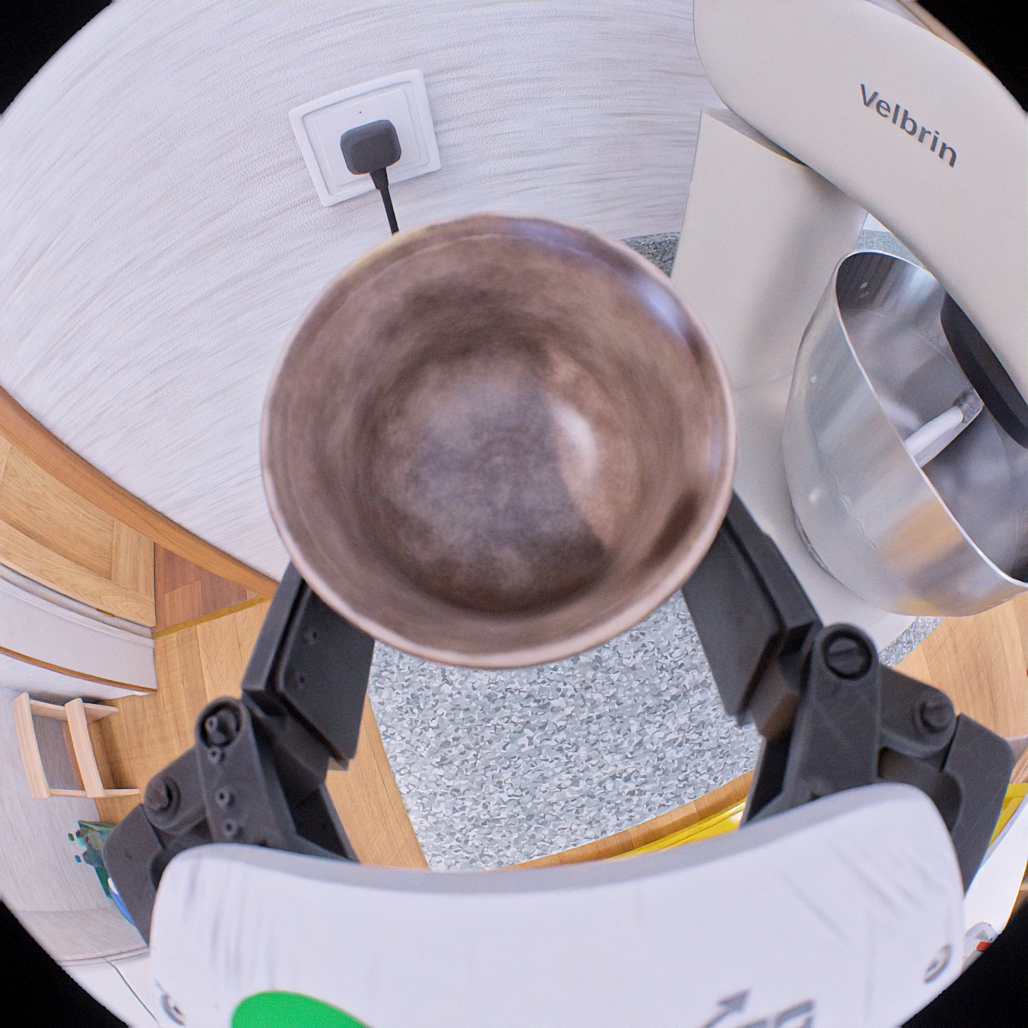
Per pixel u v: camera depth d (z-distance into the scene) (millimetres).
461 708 273
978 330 87
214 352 315
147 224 185
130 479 384
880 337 219
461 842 235
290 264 280
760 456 286
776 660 58
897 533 132
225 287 269
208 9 62
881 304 198
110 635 1017
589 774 249
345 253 293
